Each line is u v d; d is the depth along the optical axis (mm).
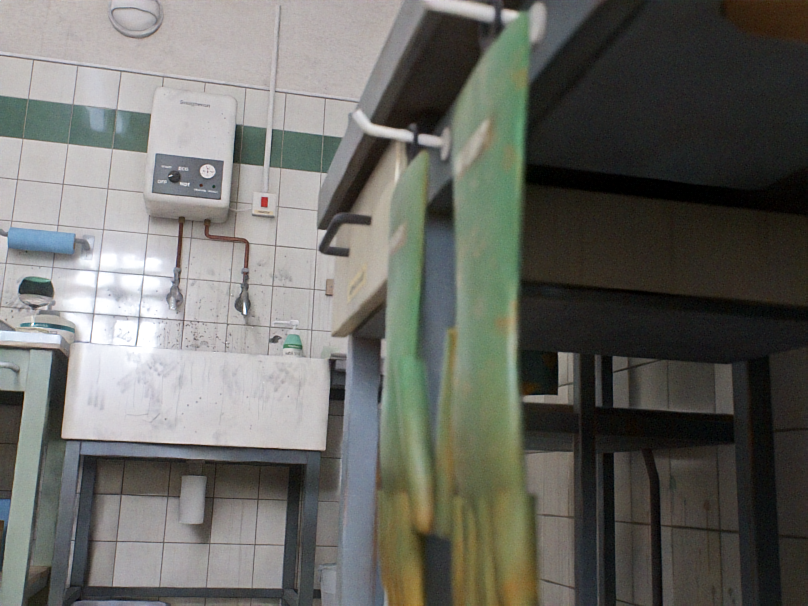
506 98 498
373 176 972
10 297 3068
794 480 1292
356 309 1012
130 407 2527
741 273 963
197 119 3104
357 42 3571
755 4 459
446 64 778
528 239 913
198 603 3007
